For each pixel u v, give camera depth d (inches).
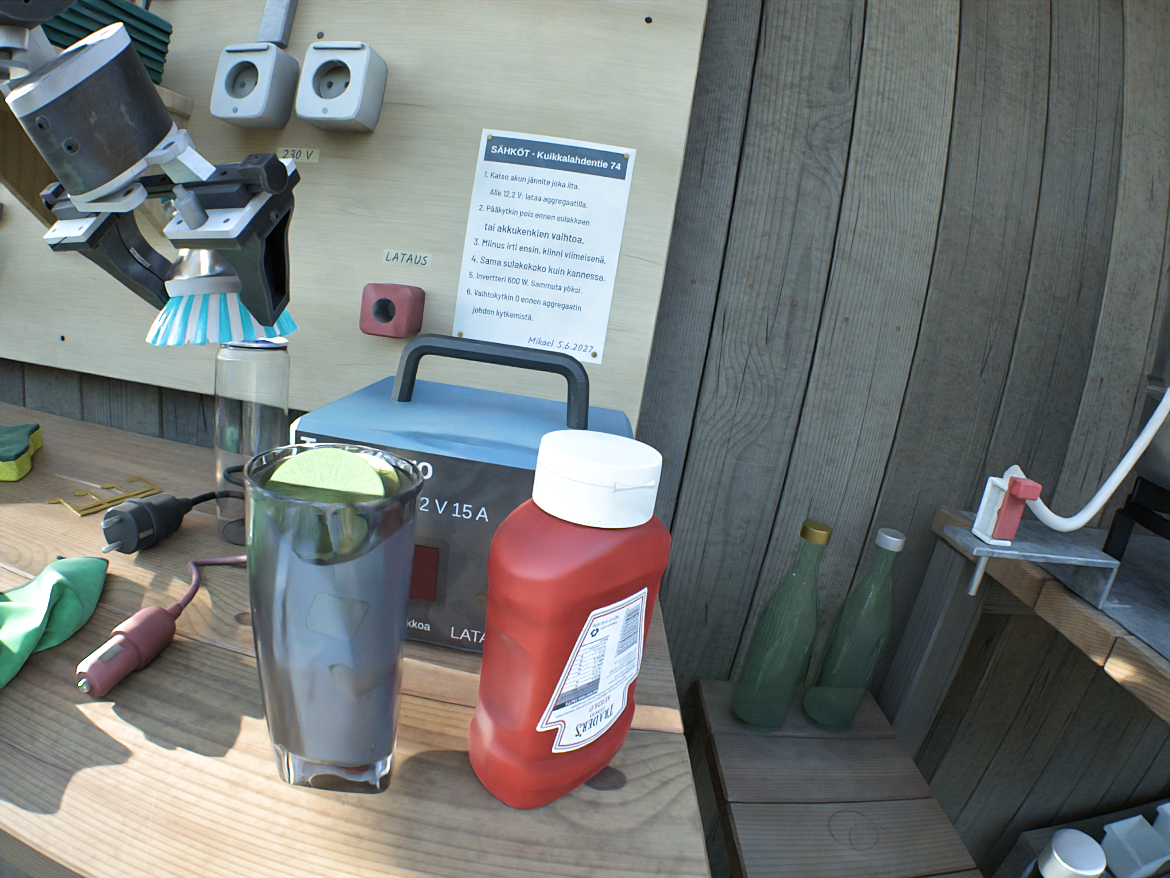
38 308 21.87
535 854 8.40
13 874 6.31
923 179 22.26
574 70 20.04
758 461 25.19
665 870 8.38
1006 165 21.95
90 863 5.65
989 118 21.47
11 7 4.39
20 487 15.55
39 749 7.11
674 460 25.18
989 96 21.21
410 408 14.45
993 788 30.57
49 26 11.78
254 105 18.29
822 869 16.08
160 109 7.35
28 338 22.20
